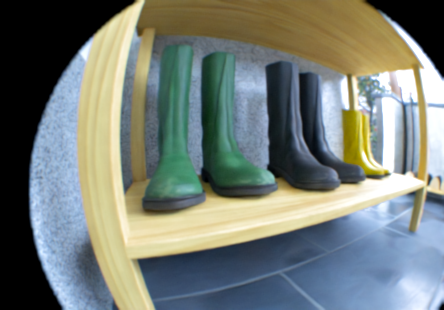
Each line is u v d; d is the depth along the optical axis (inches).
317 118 23.02
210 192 16.36
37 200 5.07
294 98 19.92
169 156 14.28
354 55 25.15
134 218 10.04
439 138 43.34
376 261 20.17
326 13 14.99
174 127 15.07
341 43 22.10
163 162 13.79
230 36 23.26
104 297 11.44
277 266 21.52
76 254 8.81
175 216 10.70
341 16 14.80
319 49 25.90
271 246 26.28
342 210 12.59
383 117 55.03
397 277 16.12
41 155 5.45
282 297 16.30
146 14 13.42
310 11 15.28
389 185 19.72
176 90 14.65
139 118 20.02
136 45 19.13
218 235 8.90
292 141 20.04
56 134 6.96
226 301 15.81
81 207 11.19
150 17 14.36
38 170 5.22
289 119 20.16
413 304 11.34
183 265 21.17
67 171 8.95
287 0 13.64
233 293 16.97
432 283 12.87
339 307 14.02
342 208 12.54
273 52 28.82
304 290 17.06
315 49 26.17
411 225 26.64
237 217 10.76
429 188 41.13
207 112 18.29
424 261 17.32
